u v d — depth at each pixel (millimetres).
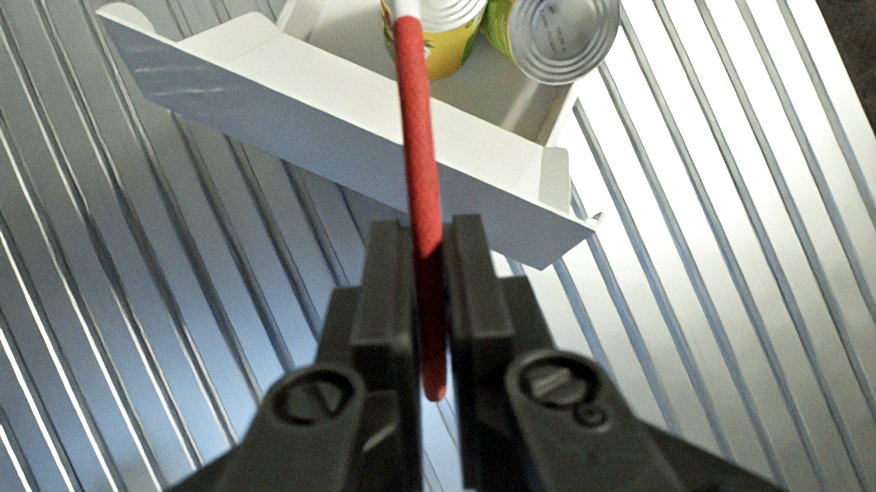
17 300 447
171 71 233
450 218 259
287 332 453
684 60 470
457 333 69
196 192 452
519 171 351
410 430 75
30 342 448
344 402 64
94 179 449
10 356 448
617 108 473
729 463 56
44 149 448
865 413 466
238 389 452
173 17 453
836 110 466
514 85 457
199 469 60
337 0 453
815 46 466
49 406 448
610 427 55
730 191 464
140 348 451
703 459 57
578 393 60
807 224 465
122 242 450
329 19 453
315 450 55
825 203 476
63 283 449
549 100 458
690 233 463
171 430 451
